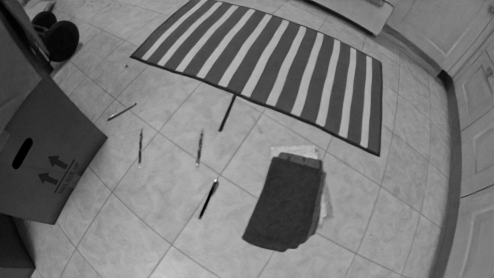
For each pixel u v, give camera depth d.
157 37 0.780
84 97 0.646
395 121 0.679
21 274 0.290
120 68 0.708
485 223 0.262
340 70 0.756
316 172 0.516
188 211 0.516
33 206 0.348
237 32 0.807
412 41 0.770
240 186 0.553
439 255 0.434
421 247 0.471
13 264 0.266
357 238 0.498
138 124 0.612
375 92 0.725
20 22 0.163
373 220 0.520
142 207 0.509
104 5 0.934
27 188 0.321
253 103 0.665
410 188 0.565
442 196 0.550
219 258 0.469
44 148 0.354
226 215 0.518
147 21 0.840
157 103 0.647
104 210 0.492
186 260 0.460
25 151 0.448
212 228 0.501
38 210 0.369
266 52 0.763
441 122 0.707
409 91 0.762
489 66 0.397
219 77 0.697
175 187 0.540
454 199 0.505
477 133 0.441
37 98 0.294
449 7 0.485
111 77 0.689
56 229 0.439
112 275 0.415
